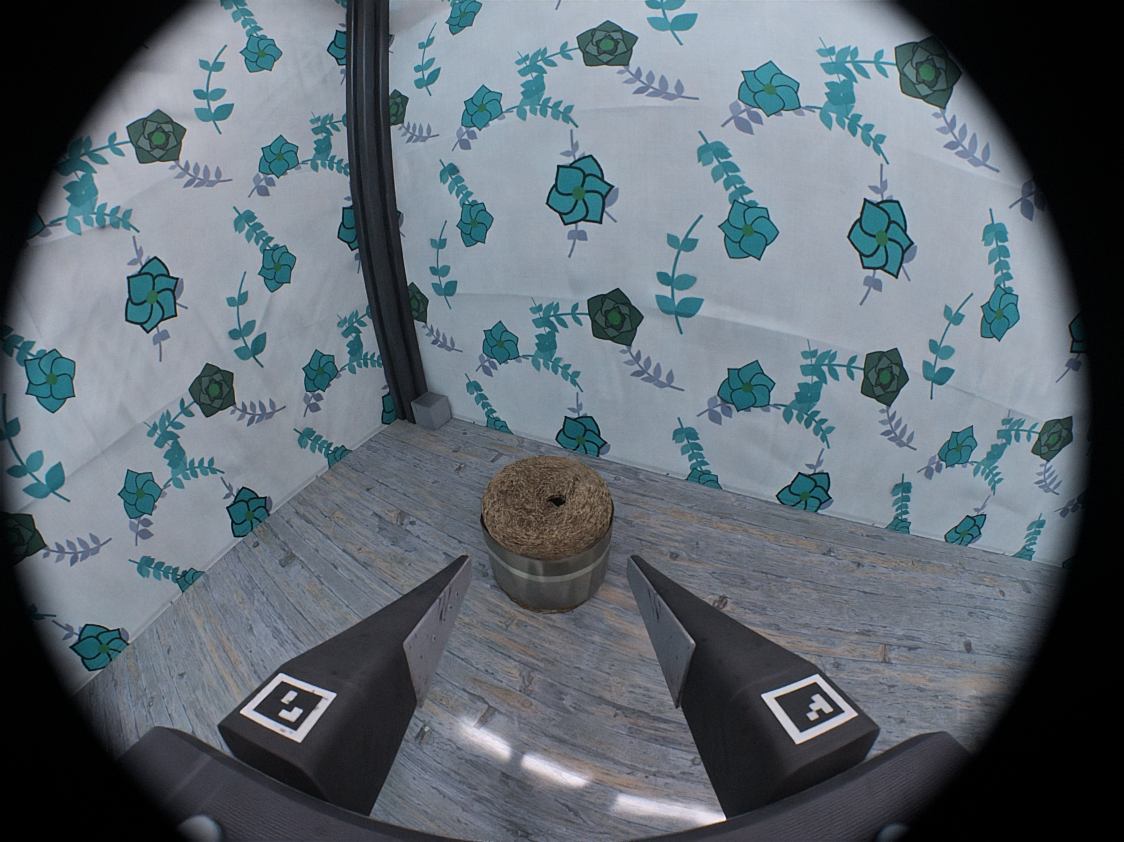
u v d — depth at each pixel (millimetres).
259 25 118
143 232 134
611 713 175
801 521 291
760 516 306
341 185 310
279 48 150
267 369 302
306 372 349
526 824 109
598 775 137
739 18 113
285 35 145
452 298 388
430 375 473
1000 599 122
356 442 438
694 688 61
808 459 279
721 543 286
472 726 169
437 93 253
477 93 241
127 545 158
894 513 242
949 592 159
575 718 174
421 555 295
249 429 294
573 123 230
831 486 276
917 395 189
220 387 254
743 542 283
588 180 255
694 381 305
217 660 167
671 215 241
